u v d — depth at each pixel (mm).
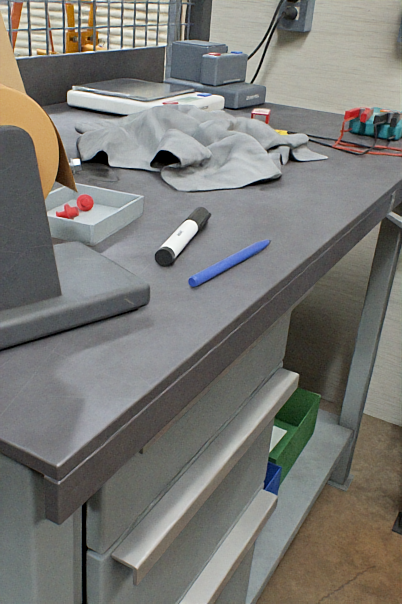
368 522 1559
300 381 2037
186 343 478
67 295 481
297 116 1339
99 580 542
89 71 1336
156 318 509
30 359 444
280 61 1711
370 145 1136
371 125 1189
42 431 376
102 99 1201
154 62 1528
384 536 1522
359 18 1578
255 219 739
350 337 1896
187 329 497
